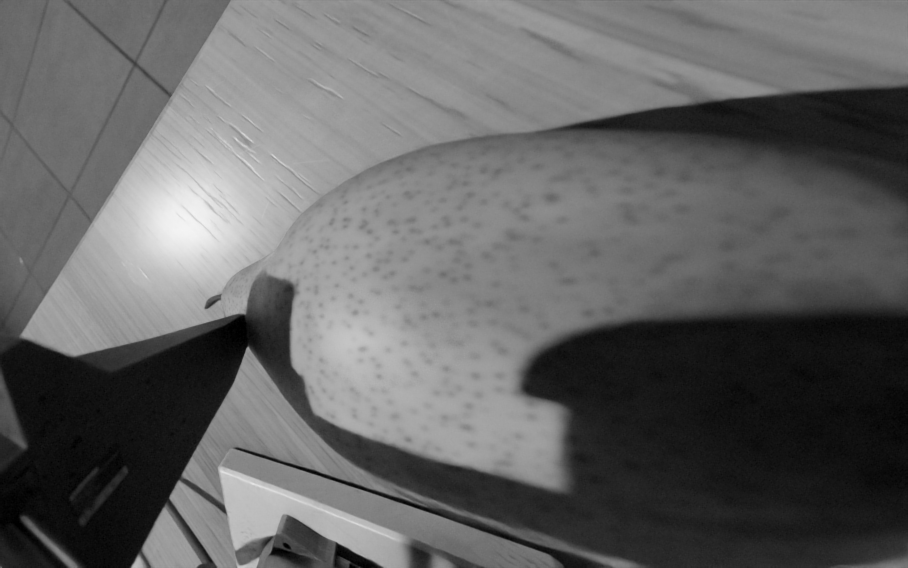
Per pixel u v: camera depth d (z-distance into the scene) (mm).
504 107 88
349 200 65
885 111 68
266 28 116
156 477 74
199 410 83
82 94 1099
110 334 202
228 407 157
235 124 128
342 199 67
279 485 132
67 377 58
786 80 71
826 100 70
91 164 1138
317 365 62
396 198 59
